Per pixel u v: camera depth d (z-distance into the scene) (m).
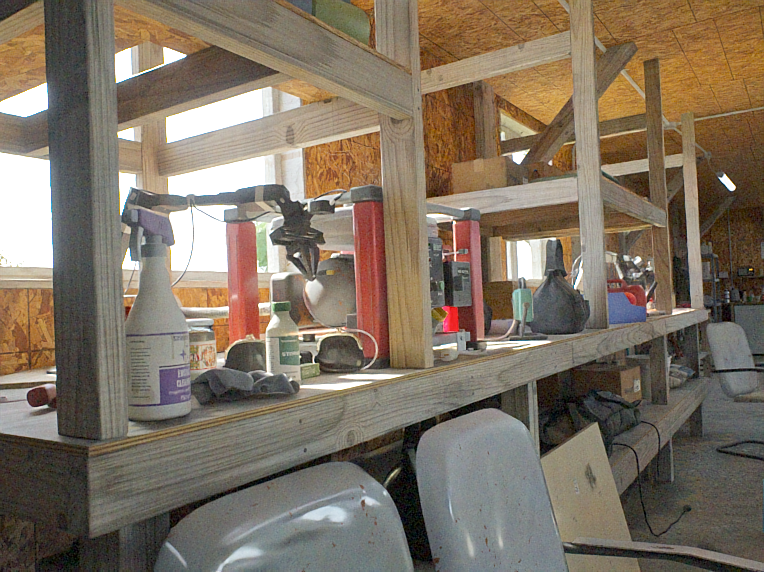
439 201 2.986
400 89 1.300
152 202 1.439
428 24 3.270
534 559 1.311
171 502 0.782
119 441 0.725
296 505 0.868
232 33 0.915
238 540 0.775
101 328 0.722
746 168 7.600
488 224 3.401
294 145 1.532
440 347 1.936
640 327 3.053
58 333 0.760
